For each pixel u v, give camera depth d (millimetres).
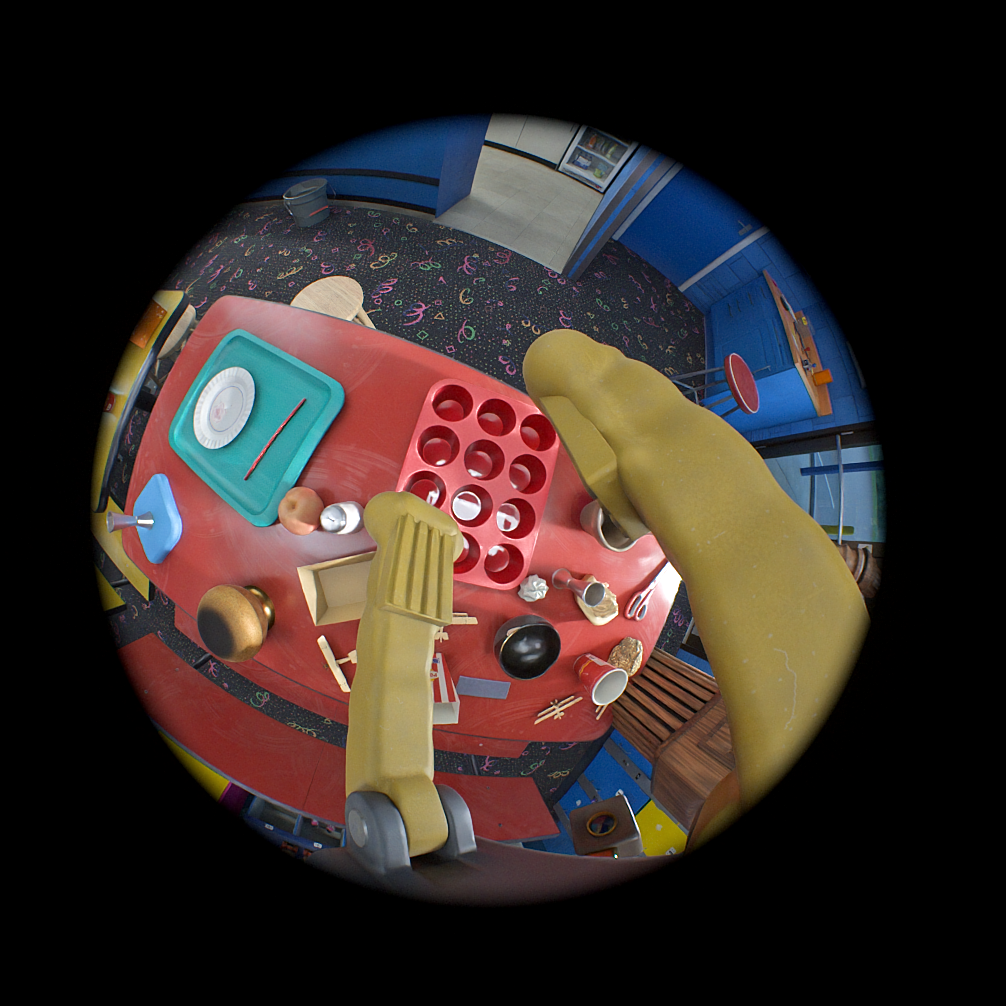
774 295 846
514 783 644
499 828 428
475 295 1236
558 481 527
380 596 63
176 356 541
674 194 800
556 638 460
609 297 1456
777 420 1245
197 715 311
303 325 404
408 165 707
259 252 877
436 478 442
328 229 995
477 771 696
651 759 409
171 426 311
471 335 1233
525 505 474
